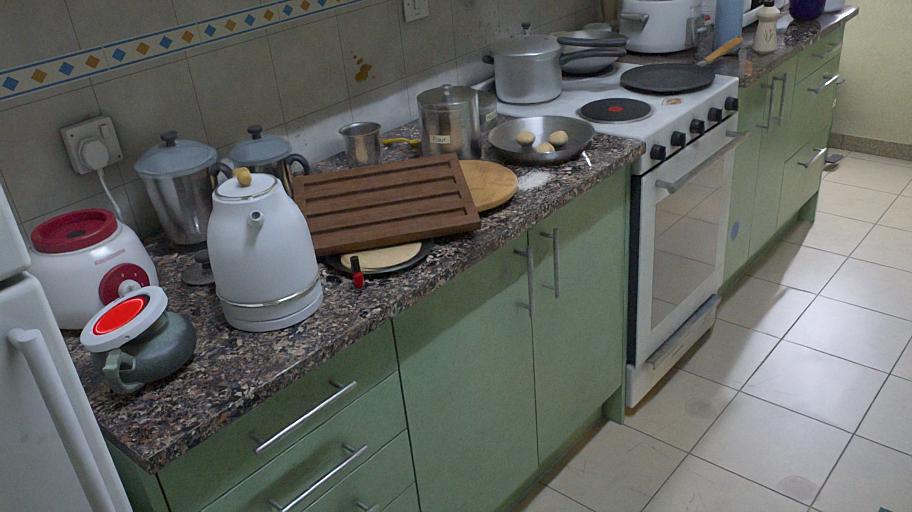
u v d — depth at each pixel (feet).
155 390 3.734
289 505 4.062
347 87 6.253
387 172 5.222
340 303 4.293
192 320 4.264
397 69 6.616
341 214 4.921
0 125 4.404
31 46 4.417
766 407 7.521
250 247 3.867
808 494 6.544
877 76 12.008
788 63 8.292
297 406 4.100
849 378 7.793
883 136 12.317
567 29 8.349
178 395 3.684
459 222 4.754
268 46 5.595
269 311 4.030
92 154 4.660
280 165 5.273
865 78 12.132
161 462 3.379
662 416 7.530
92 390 3.775
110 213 4.335
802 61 8.608
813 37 8.282
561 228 5.654
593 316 6.413
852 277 9.404
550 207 5.220
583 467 7.026
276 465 4.098
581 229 5.879
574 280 6.007
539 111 6.804
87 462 2.784
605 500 6.668
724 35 7.741
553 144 6.004
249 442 3.911
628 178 6.234
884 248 9.935
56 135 4.649
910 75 11.703
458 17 7.015
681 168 6.713
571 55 6.872
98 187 4.927
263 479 4.054
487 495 5.872
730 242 8.404
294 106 5.908
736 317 8.873
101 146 4.688
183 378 3.800
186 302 4.440
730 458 6.976
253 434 3.883
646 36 7.938
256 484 4.025
